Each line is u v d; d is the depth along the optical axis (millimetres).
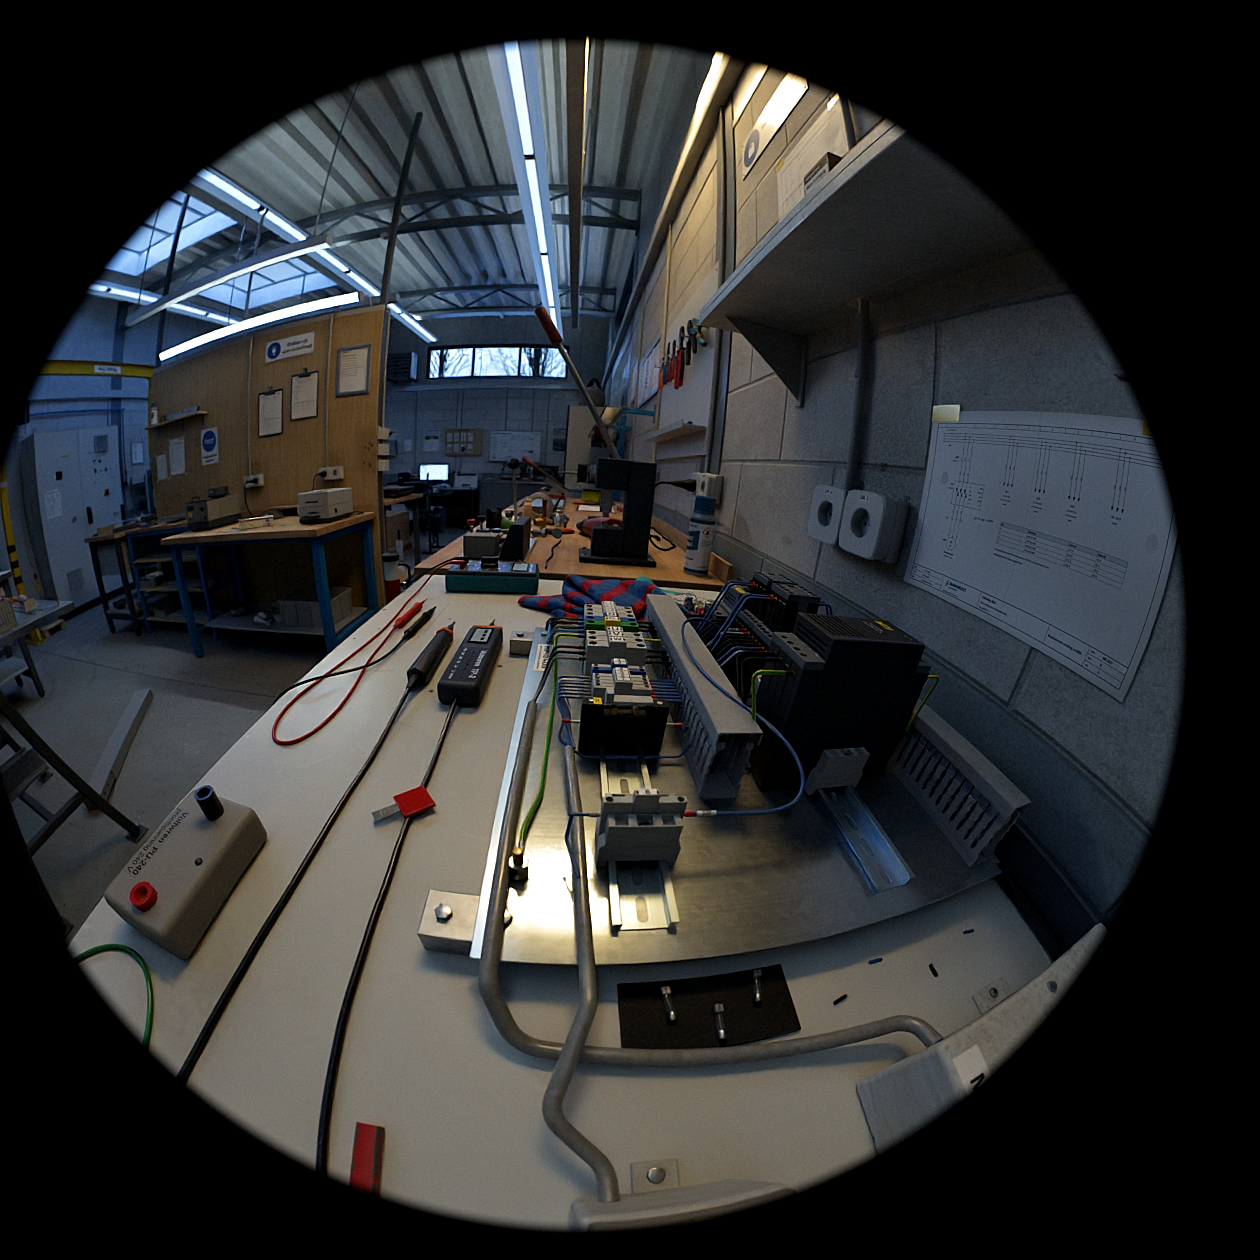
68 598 2255
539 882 204
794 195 457
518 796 255
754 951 164
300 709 364
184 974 110
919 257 227
